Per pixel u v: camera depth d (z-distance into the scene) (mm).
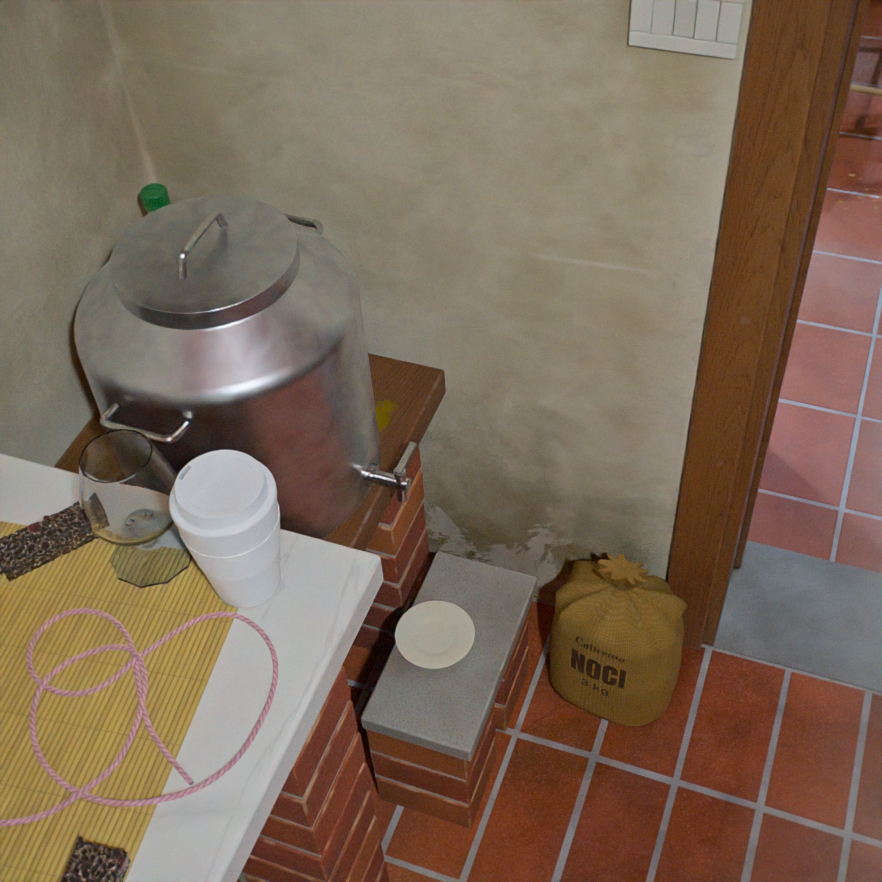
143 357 1298
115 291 1347
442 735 1672
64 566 1109
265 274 1306
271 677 1020
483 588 1839
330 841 1340
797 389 2469
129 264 1330
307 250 1392
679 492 1801
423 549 1989
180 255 1294
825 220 2846
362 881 1524
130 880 904
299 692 1008
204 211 1391
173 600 1076
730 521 1808
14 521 1154
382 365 1741
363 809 1441
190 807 942
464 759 1673
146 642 1046
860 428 2387
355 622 1075
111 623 1062
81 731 990
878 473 2305
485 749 1816
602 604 1822
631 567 1793
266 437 1340
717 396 1610
